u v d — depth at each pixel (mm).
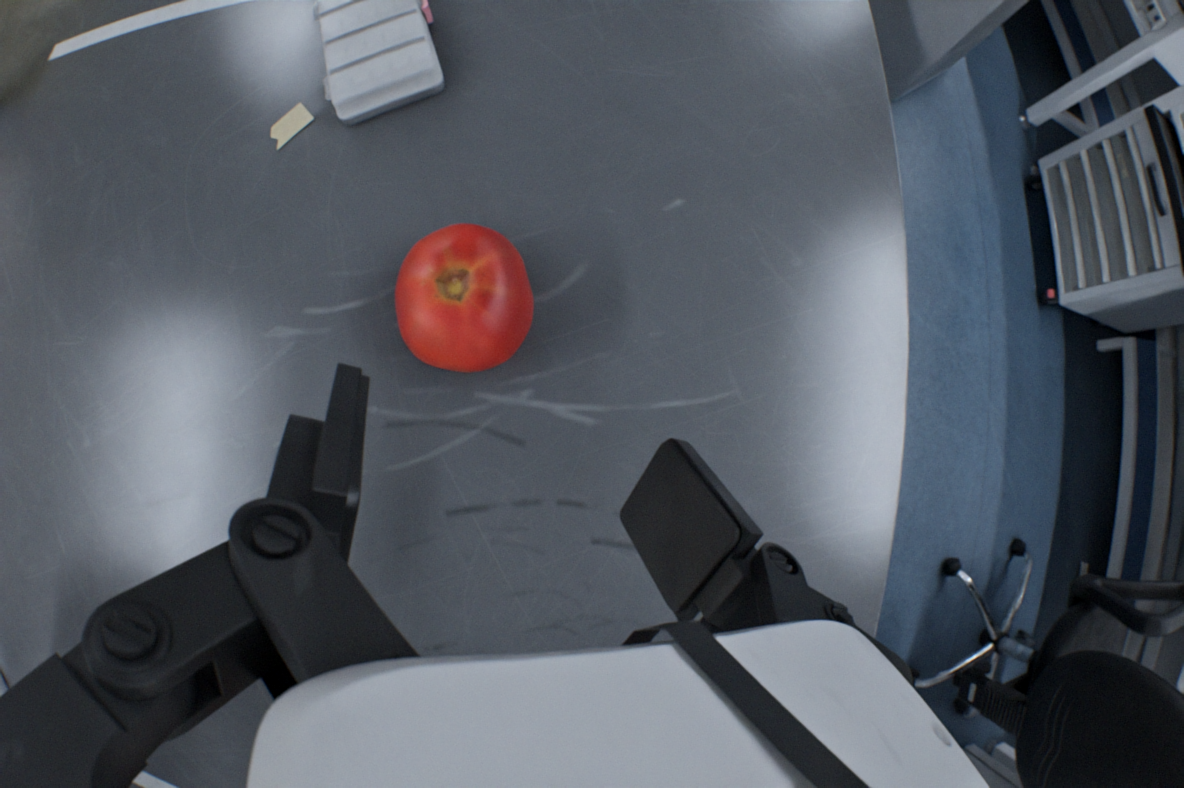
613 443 237
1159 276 772
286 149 225
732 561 102
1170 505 1124
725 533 104
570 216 240
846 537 248
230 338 218
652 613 236
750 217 250
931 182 1228
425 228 232
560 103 242
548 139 241
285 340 222
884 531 251
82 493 201
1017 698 727
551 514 233
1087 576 794
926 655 1162
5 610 182
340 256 227
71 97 204
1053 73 1382
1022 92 1331
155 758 195
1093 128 1200
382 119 232
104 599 199
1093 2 1159
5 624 181
